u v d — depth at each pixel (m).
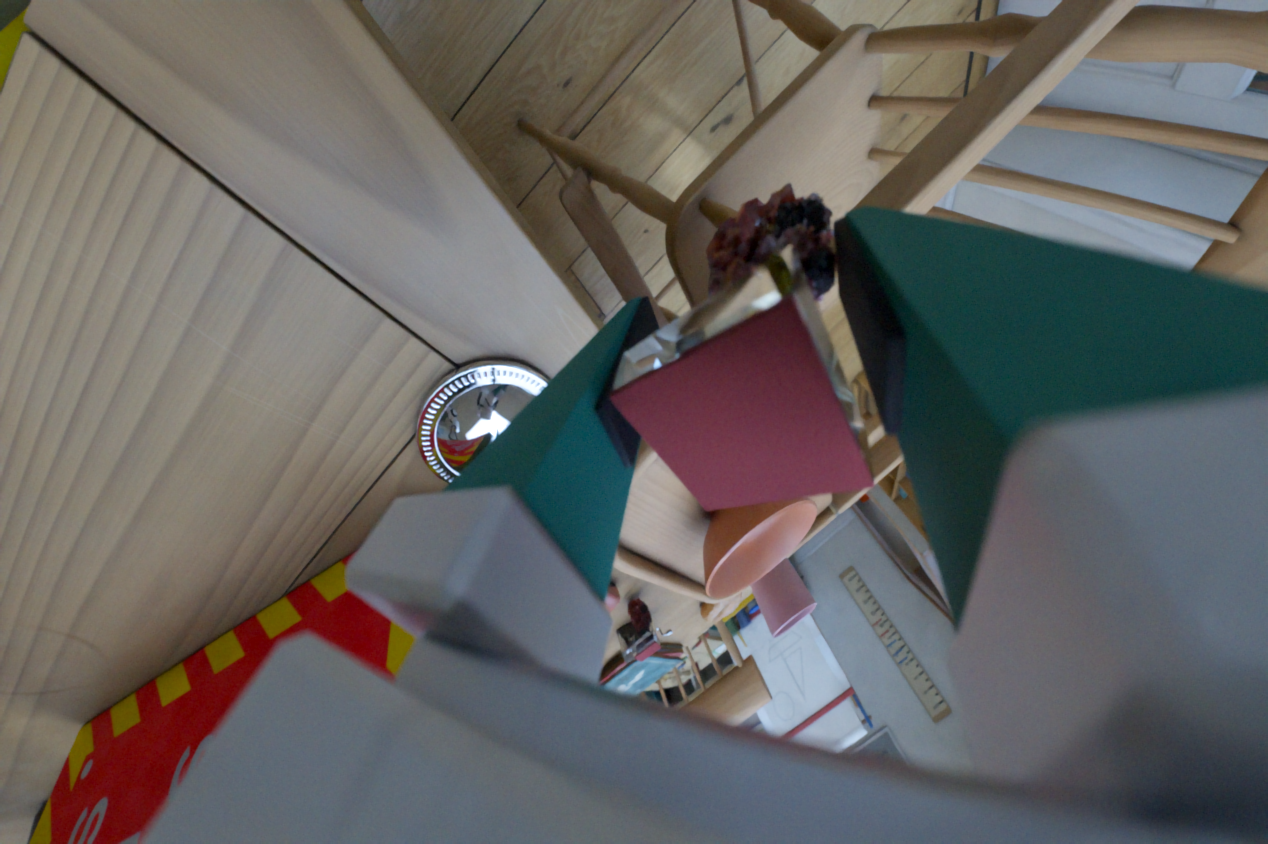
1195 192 0.735
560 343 0.188
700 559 0.389
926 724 2.656
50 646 0.155
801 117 0.361
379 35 0.105
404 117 0.112
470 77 0.640
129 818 0.149
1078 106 0.949
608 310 1.064
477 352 0.171
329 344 0.141
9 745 0.175
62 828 0.154
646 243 0.991
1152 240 0.784
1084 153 0.915
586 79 0.717
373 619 0.177
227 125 0.095
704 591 0.436
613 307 1.066
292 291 0.125
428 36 0.585
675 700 3.745
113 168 0.088
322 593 0.196
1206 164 0.739
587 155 0.521
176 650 0.193
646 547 0.312
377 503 0.197
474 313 0.160
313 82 0.099
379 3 0.537
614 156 0.826
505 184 0.765
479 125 0.687
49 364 0.102
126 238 0.097
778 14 0.437
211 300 0.115
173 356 0.119
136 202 0.094
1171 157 0.788
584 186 0.519
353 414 0.162
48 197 0.084
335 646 0.174
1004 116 0.169
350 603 0.187
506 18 0.614
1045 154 0.977
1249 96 0.649
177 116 0.089
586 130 0.771
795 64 0.872
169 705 0.181
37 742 0.183
